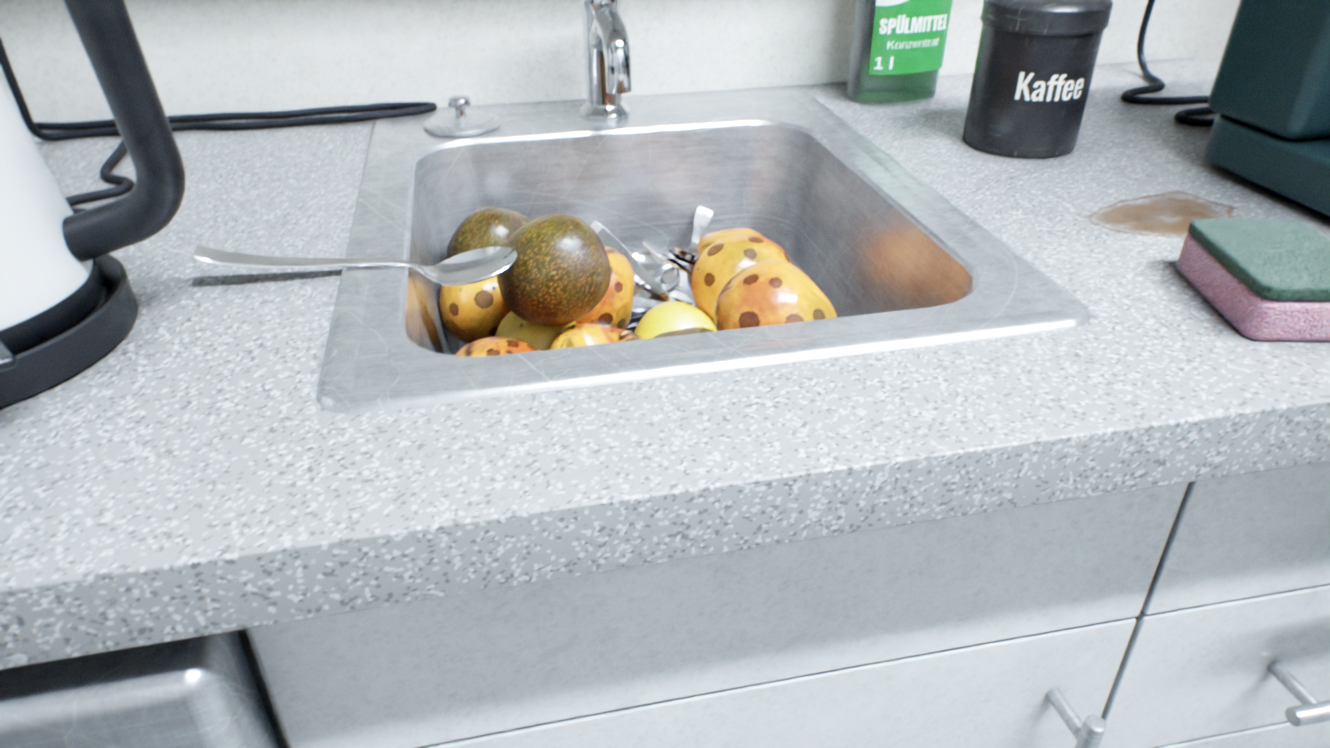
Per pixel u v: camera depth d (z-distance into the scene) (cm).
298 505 37.6
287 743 50.1
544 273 57.4
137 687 38.1
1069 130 73.3
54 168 72.8
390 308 51.9
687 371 46.1
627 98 90.4
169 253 59.0
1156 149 75.7
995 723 59.5
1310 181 62.4
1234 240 52.0
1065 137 73.5
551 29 86.8
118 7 42.8
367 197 66.4
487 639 45.9
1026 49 69.9
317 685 45.0
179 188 47.4
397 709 47.1
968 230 60.9
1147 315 51.2
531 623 46.0
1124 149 75.8
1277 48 63.8
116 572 34.5
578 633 47.1
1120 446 42.5
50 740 38.0
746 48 91.6
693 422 42.5
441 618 44.5
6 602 34.1
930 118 83.9
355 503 37.7
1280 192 64.9
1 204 43.1
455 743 49.5
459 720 48.5
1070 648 56.9
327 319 51.3
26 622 34.7
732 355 47.0
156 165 46.1
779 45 92.2
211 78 82.9
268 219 63.9
